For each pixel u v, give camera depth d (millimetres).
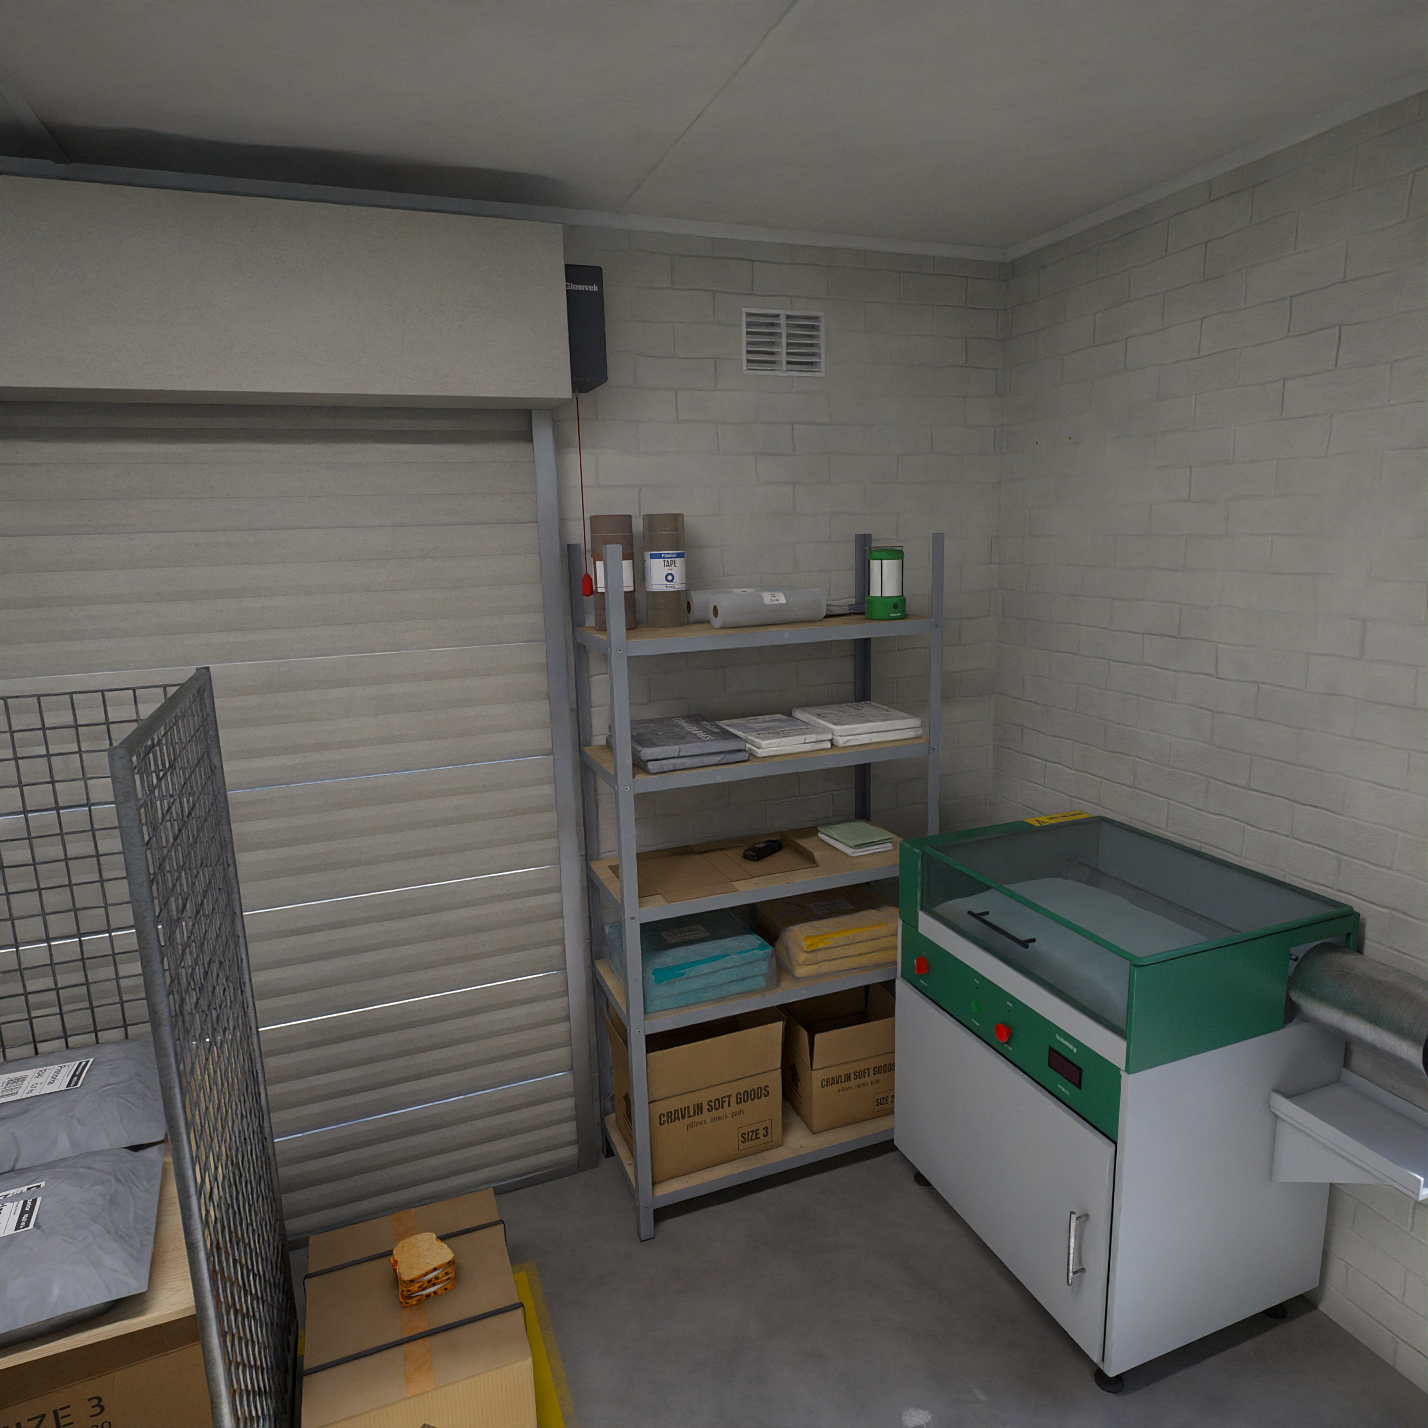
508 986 2594
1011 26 1541
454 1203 2175
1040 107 1848
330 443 2243
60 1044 2222
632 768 2343
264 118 1796
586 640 2399
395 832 2433
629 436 2519
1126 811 2613
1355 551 1953
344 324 1963
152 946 1146
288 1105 2431
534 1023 2639
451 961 2533
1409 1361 2014
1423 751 1866
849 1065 2697
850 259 2660
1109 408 2529
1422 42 1634
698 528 2633
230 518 2194
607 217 2384
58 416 2042
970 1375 2059
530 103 1766
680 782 2289
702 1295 2295
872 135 1958
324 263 1930
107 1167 1399
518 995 2606
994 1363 2087
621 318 2458
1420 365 1803
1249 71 1723
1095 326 2546
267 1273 1799
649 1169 2442
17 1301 1187
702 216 2437
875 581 2474
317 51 1555
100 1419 1608
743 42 1566
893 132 1946
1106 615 2611
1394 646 1899
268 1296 1787
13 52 1530
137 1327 1240
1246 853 2267
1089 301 2557
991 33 1561
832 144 1999
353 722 2355
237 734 2263
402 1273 1884
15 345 1770
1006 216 2509
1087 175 2225
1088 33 1570
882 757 2488
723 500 2646
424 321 2017
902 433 2814
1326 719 2047
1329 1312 2180
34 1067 1658
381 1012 2478
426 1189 2598
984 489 2952
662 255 2469
